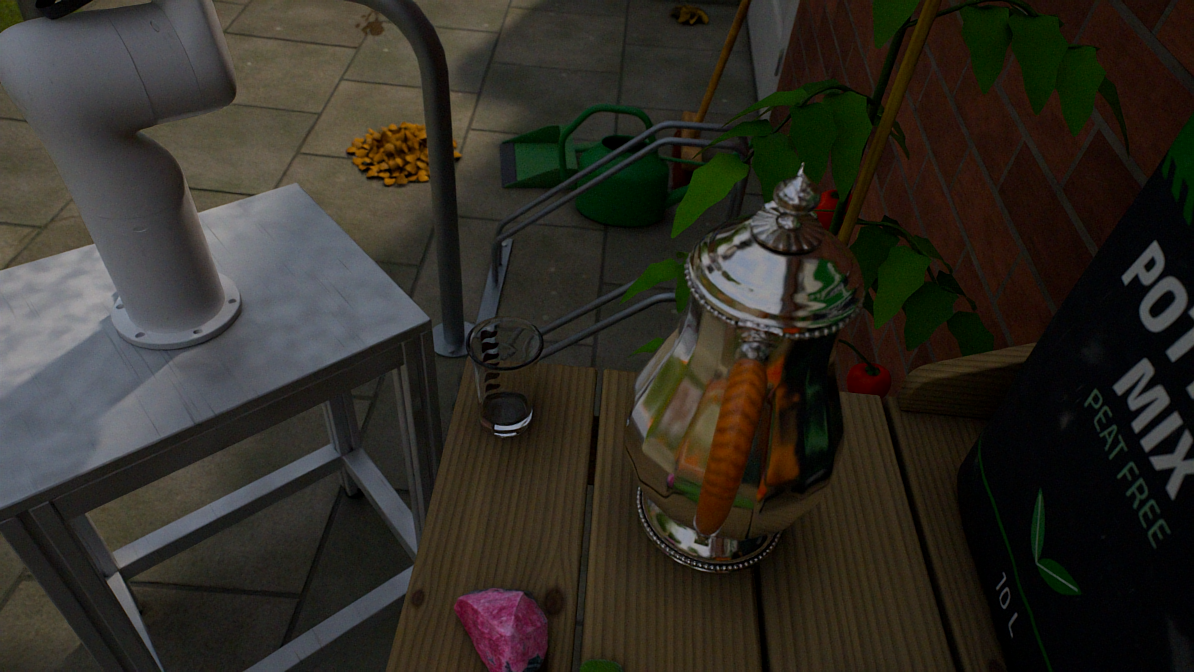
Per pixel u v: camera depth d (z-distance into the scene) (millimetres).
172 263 848
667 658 465
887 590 502
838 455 449
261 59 2784
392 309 958
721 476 329
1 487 768
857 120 656
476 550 507
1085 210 834
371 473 1433
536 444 568
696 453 425
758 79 2789
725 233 393
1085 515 405
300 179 2307
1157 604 357
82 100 718
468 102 2663
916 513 548
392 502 1392
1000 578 481
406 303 967
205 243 886
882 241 748
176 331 900
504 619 441
